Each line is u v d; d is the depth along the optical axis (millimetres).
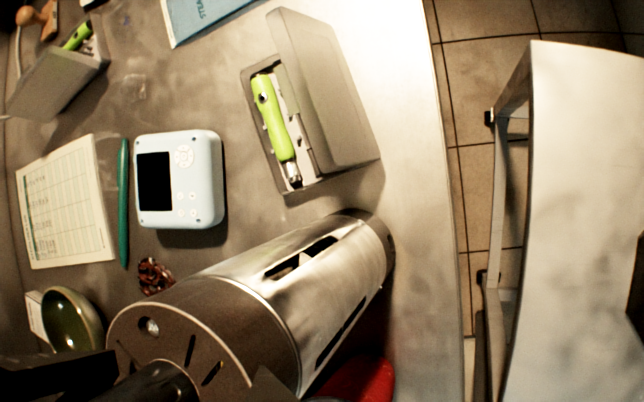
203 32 405
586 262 395
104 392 111
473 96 1180
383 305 379
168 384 127
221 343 130
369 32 359
